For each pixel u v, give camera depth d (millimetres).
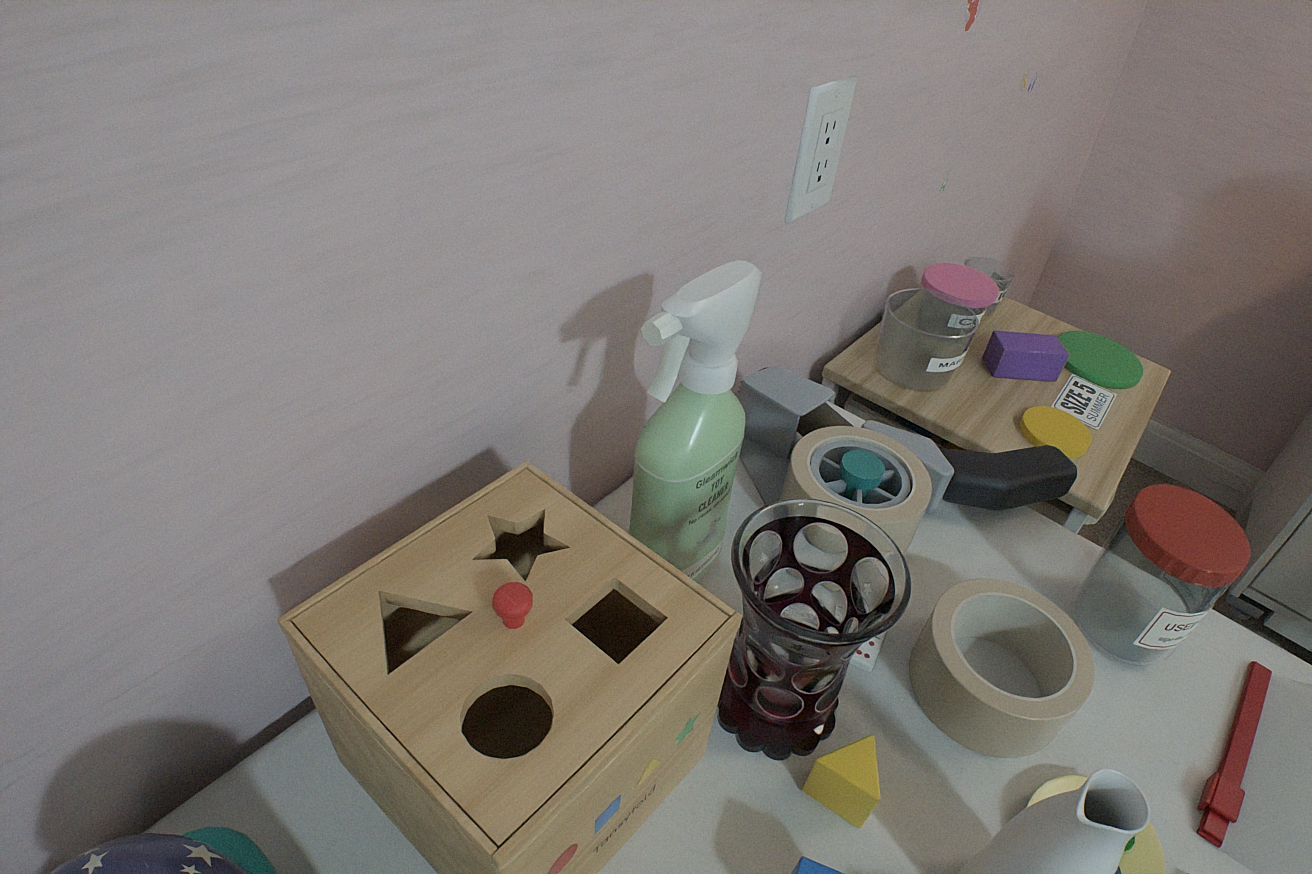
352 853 378
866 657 491
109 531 307
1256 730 463
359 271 348
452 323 410
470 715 437
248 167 285
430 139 344
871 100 673
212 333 305
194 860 267
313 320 341
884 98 691
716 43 468
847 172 704
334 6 280
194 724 394
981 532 598
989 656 508
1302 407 1566
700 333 394
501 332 443
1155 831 415
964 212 1067
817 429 591
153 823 401
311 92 290
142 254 268
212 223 284
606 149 438
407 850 383
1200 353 1672
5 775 310
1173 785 439
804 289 755
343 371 368
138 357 285
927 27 691
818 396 612
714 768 434
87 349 267
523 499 402
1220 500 1766
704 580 539
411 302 381
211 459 332
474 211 385
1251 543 1461
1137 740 463
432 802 287
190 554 346
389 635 387
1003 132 1038
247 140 279
